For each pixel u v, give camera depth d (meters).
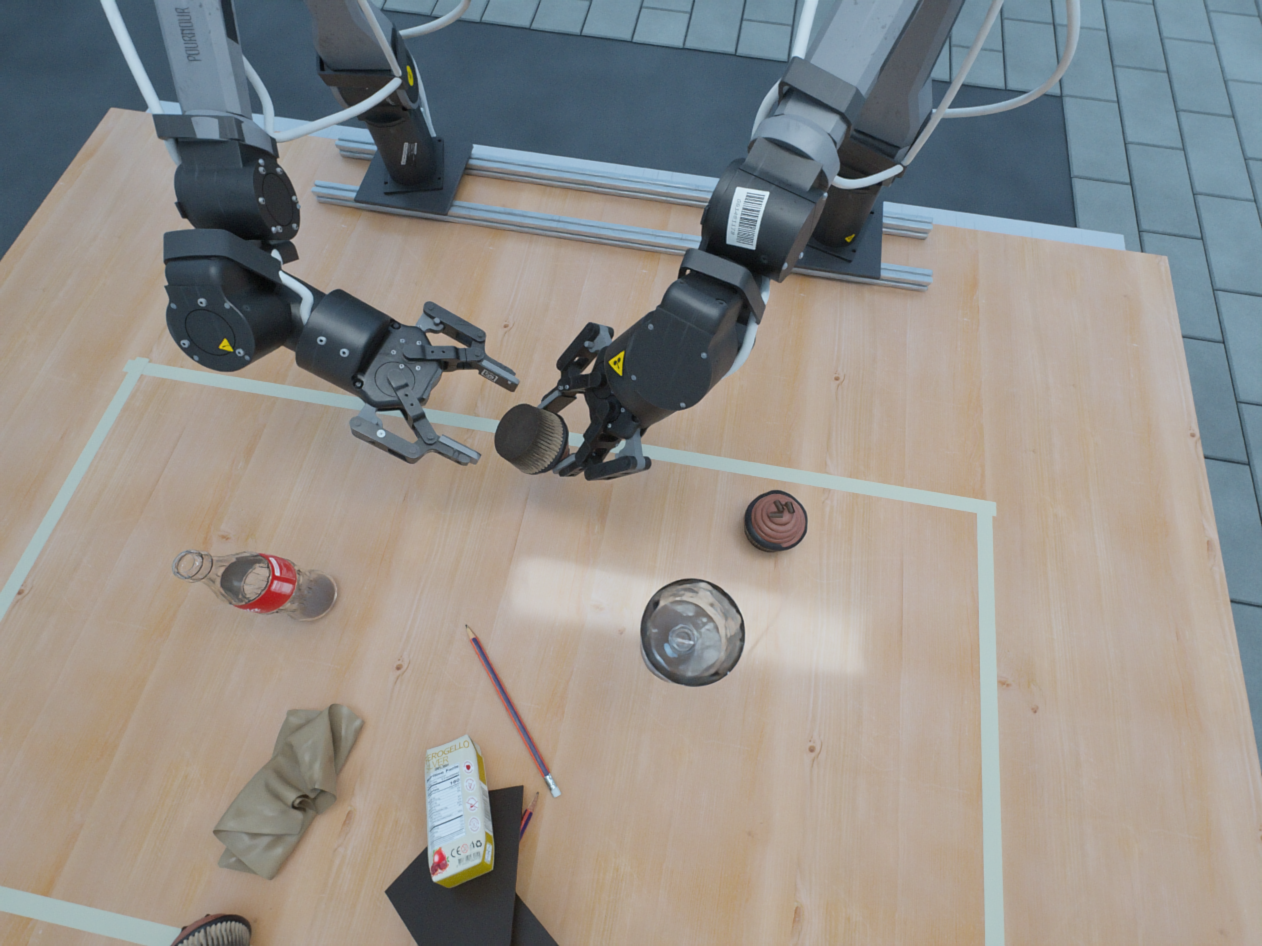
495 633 0.562
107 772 0.518
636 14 2.140
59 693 0.541
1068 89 2.005
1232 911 0.484
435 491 0.614
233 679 0.546
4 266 0.717
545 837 0.501
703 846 0.499
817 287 0.710
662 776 0.518
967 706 0.540
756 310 0.346
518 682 0.546
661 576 0.582
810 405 0.652
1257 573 1.403
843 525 0.602
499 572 0.583
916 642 0.560
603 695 0.542
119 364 0.668
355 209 0.752
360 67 0.594
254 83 0.430
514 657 0.554
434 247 0.730
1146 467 0.627
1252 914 0.483
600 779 0.517
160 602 0.571
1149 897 0.487
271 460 0.626
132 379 0.661
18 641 0.558
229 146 0.380
